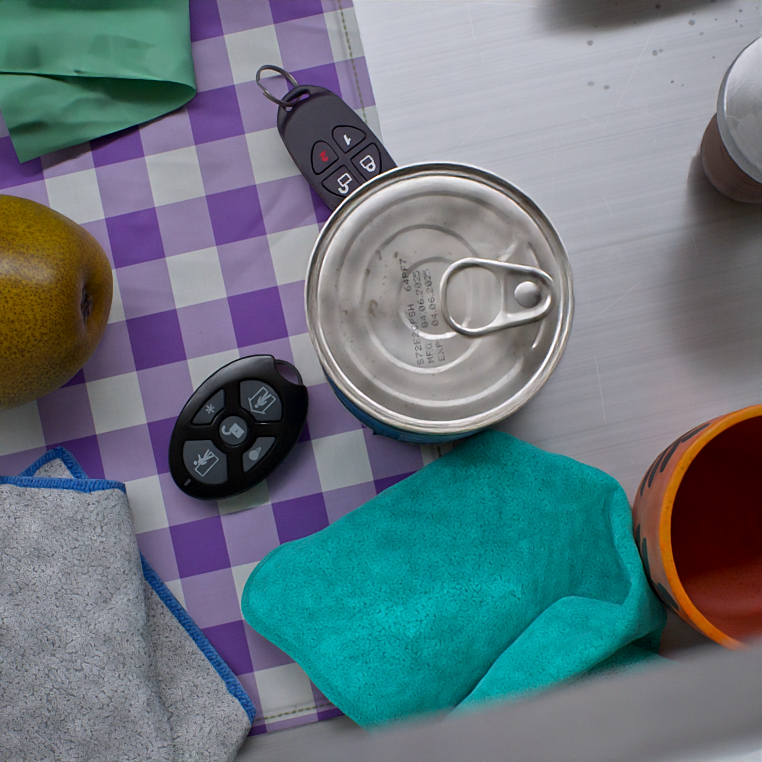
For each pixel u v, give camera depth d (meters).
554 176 0.616
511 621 0.570
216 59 0.616
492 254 0.501
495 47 0.619
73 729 0.572
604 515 0.586
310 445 0.605
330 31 0.617
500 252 0.501
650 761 0.058
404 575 0.565
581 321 0.611
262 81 0.615
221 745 0.582
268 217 0.611
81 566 0.577
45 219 0.551
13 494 0.590
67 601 0.577
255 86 0.615
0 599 0.581
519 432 0.608
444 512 0.570
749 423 0.567
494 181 0.503
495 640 0.570
